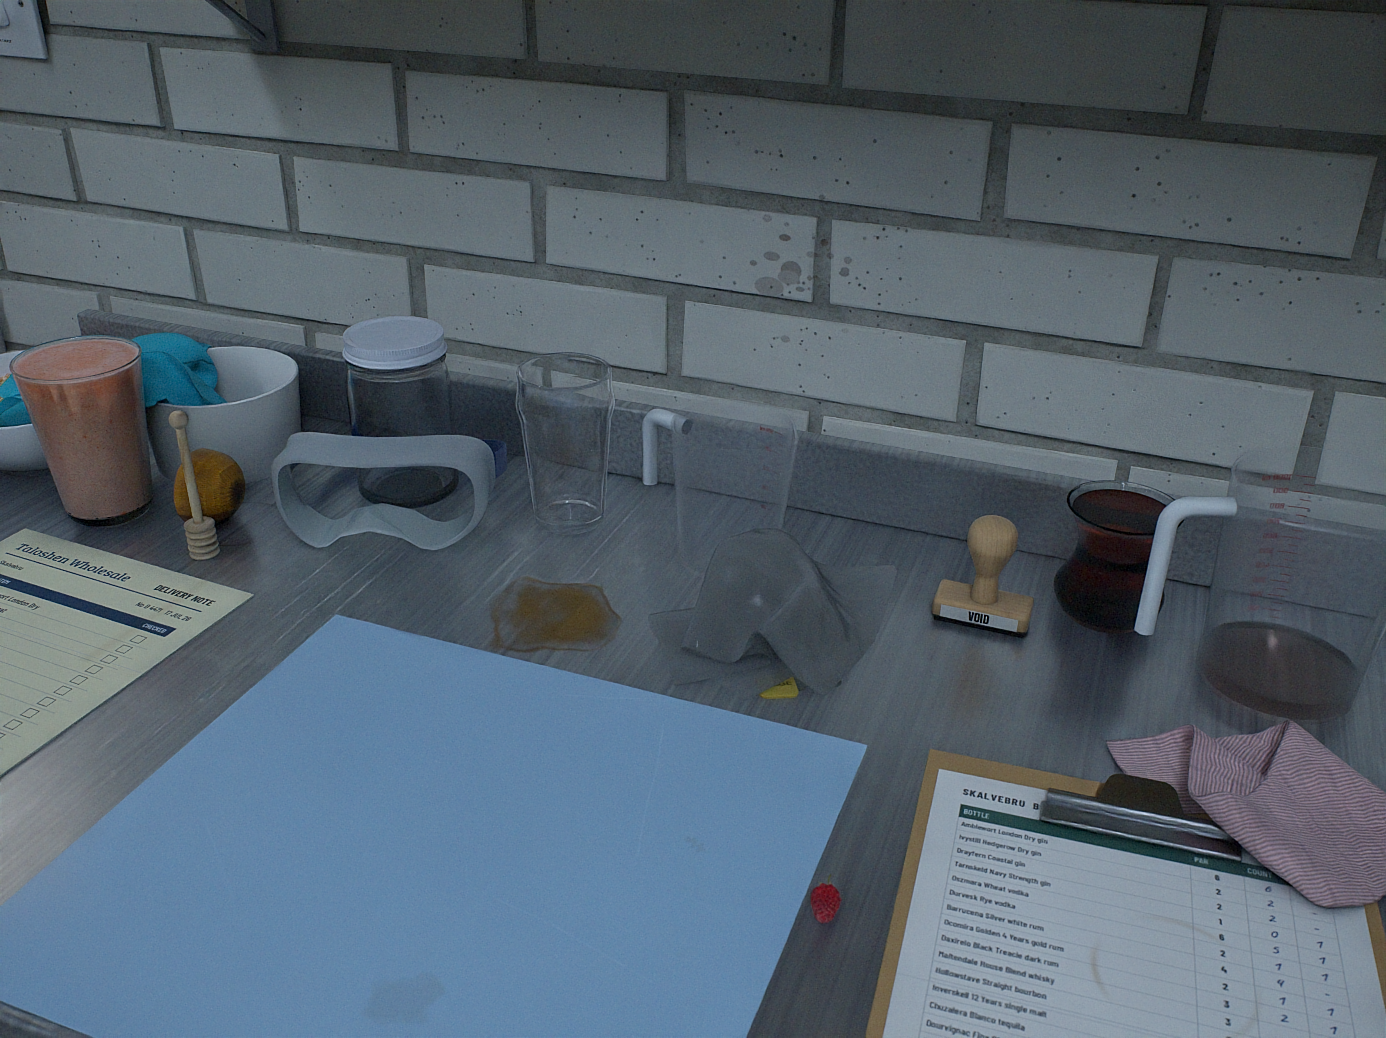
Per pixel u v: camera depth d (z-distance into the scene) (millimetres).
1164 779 700
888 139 850
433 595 863
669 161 917
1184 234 809
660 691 772
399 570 891
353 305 1070
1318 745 706
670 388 1001
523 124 940
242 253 1089
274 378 1064
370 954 591
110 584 867
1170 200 803
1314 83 748
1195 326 834
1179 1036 554
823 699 768
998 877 636
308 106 1000
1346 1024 561
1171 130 790
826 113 858
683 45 872
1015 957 591
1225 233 800
